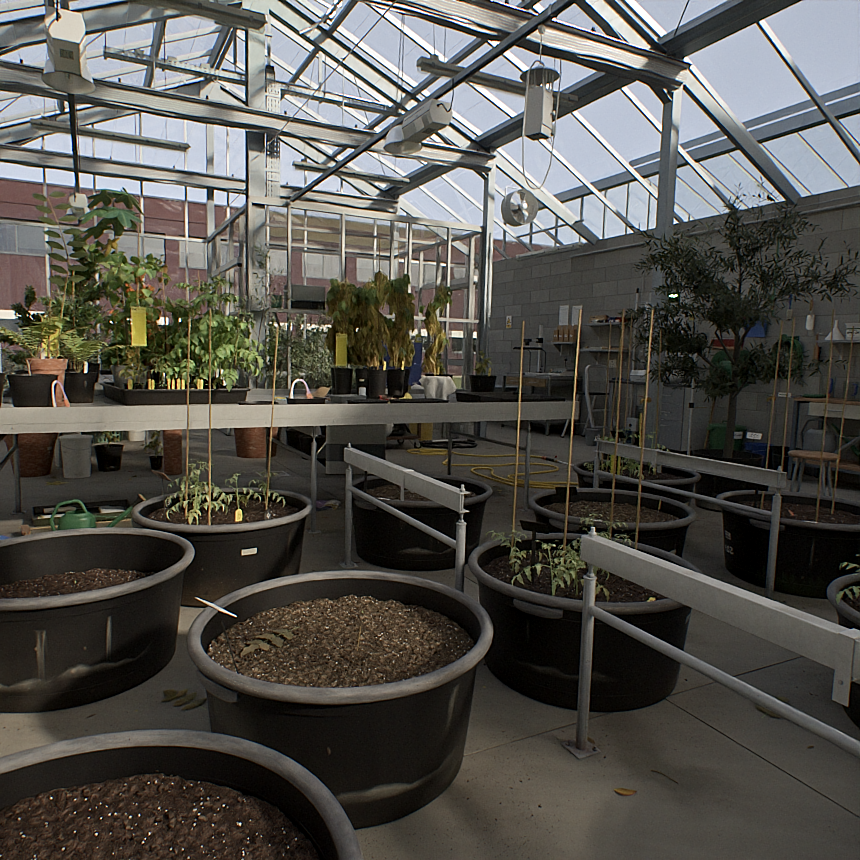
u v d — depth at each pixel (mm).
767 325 7020
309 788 1105
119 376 4252
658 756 1847
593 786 1709
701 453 5233
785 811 1633
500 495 5289
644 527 2941
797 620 1263
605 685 2042
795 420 6277
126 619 2066
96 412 3353
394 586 2172
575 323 9780
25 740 1845
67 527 3543
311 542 3844
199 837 1085
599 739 1922
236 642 1816
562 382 9642
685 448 7514
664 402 7664
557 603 1991
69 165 8640
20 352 3976
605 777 1748
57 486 5200
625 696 2061
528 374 9917
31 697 1967
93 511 4419
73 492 5000
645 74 5401
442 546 3370
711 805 1648
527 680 2132
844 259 6290
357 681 1628
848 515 3459
